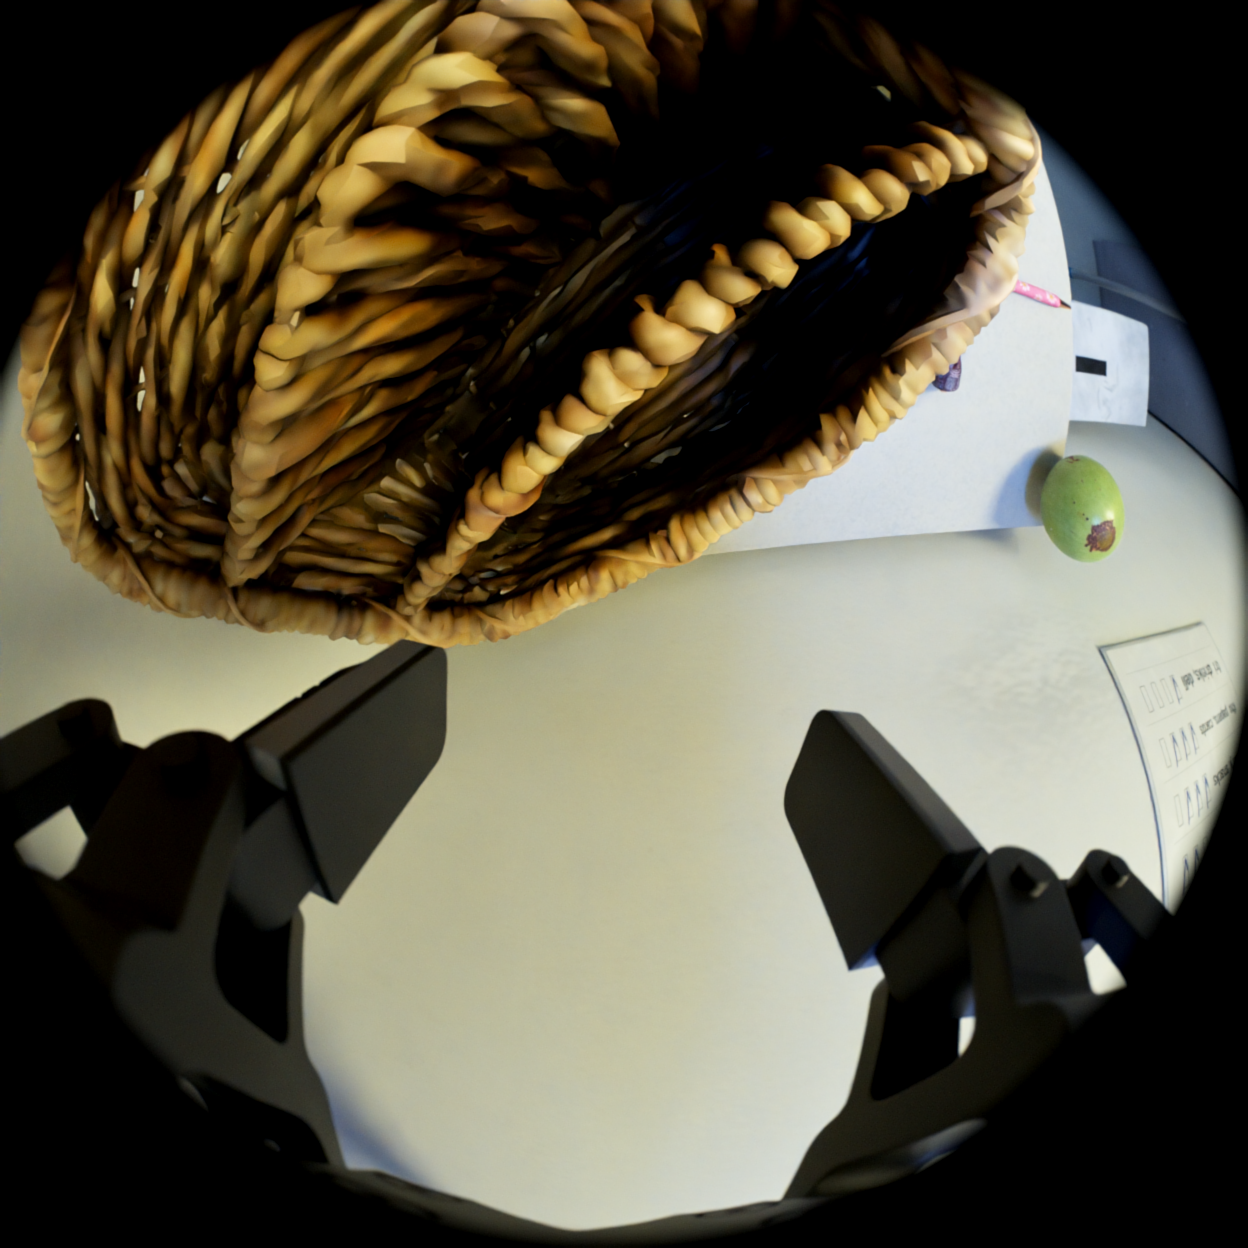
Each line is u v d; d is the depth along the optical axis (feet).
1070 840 0.305
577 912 0.570
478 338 0.646
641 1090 0.307
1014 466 0.666
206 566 0.465
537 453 0.435
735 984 0.416
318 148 0.174
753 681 0.821
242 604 0.474
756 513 0.961
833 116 0.228
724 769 0.698
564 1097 0.310
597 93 0.181
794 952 0.425
